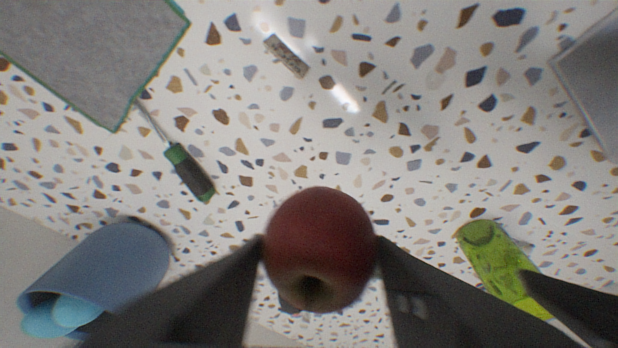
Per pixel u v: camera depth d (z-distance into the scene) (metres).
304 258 0.098
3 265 0.427
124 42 0.292
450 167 0.364
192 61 0.305
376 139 0.347
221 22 0.280
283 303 0.491
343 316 0.618
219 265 0.088
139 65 0.305
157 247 0.445
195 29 0.285
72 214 0.474
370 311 0.597
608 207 0.385
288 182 0.398
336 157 0.367
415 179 0.379
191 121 0.350
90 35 0.290
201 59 0.303
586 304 0.085
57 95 0.334
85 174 0.417
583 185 0.366
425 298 0.074
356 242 0.101
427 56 0.285
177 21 0.277
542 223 0.411
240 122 0.346
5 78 0.332
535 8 0.254
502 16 0.260
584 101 0.290
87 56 0.303
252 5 0.269
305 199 0.113
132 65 0.305
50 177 0.425
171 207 0.446
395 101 0.316
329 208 0.107
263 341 0.646
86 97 0.333
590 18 0.256
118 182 0.422
